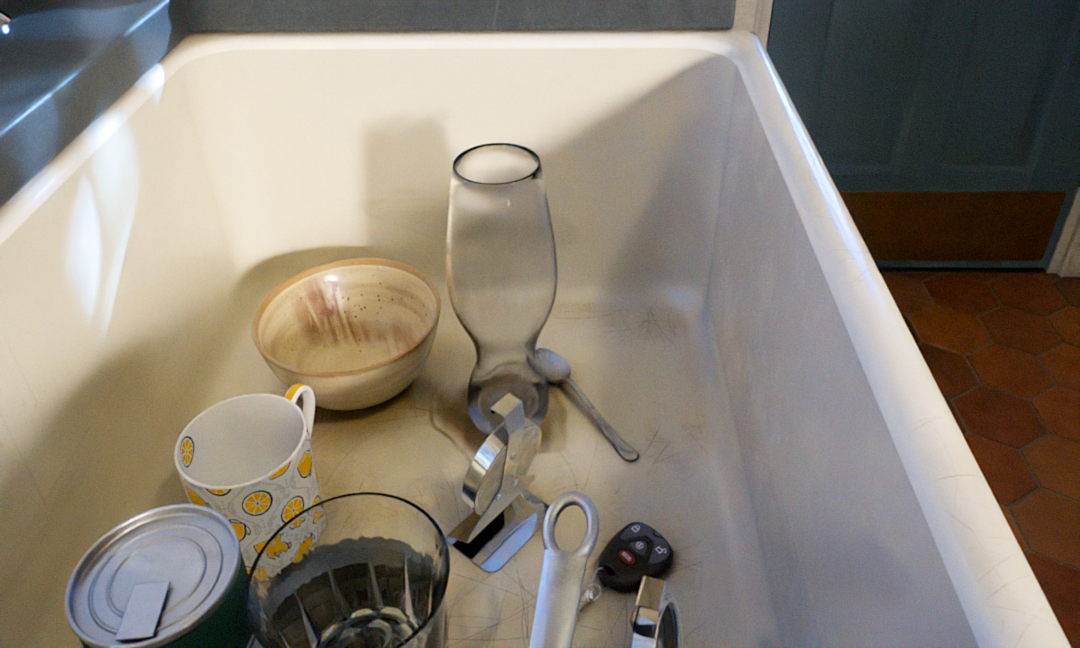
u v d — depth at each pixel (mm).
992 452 1581
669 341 728
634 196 724
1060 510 1471
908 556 302
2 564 434
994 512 279
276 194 730
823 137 1876
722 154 668
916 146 1877
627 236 746
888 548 320
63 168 492
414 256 761
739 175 607
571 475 608
